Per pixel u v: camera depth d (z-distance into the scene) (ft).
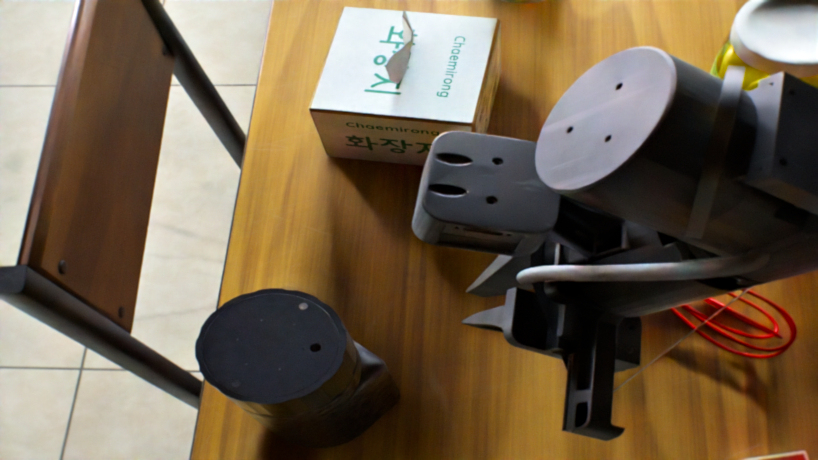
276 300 1.888
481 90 2.414
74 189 2.303
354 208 2.591
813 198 1.005
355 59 2.479
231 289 2.505
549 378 2.335
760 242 1.085
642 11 2.830
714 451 2.227
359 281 2.490
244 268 2.530
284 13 2.921
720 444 2.234
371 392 2.091
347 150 2.610
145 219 2.766
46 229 2.159
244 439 2.317
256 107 2.767
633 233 1.252
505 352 2.373
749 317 2.371
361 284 2.485
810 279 2.406
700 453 2.227
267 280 2.509
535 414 2.296
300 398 1.800
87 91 2.394
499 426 2.289
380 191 2.609
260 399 1.797
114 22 2.579
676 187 1.010
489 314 1.542
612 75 1.079
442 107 2.392
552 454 2.250
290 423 1.985
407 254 2.516
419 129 2.428
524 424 2.287
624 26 2.809
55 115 2.288
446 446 2.276
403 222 2.561
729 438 2.239
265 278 2.512
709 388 2.296
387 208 2.584
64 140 2.266
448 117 2.377
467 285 2.464
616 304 1.331
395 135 2.480
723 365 2.320
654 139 0.972
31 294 2.076
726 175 1.012
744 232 1.070
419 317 2.432
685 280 1.230
